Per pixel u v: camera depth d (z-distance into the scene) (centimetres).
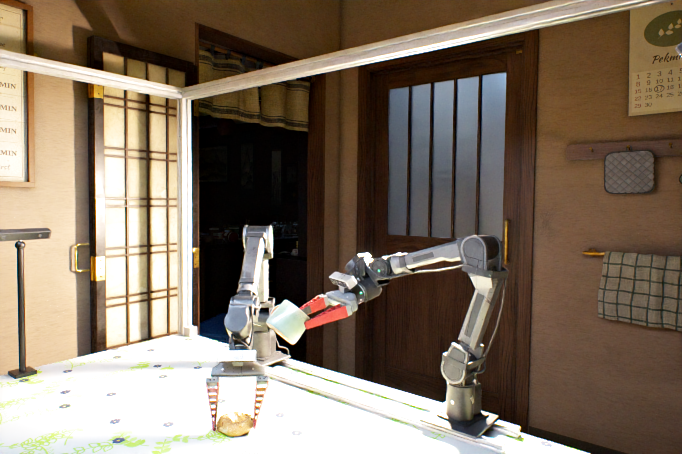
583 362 227.7
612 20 216.4
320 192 299.0
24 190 168.4
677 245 204.4
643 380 213.3
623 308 210.2
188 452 102.9
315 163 300.7
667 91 204.1
